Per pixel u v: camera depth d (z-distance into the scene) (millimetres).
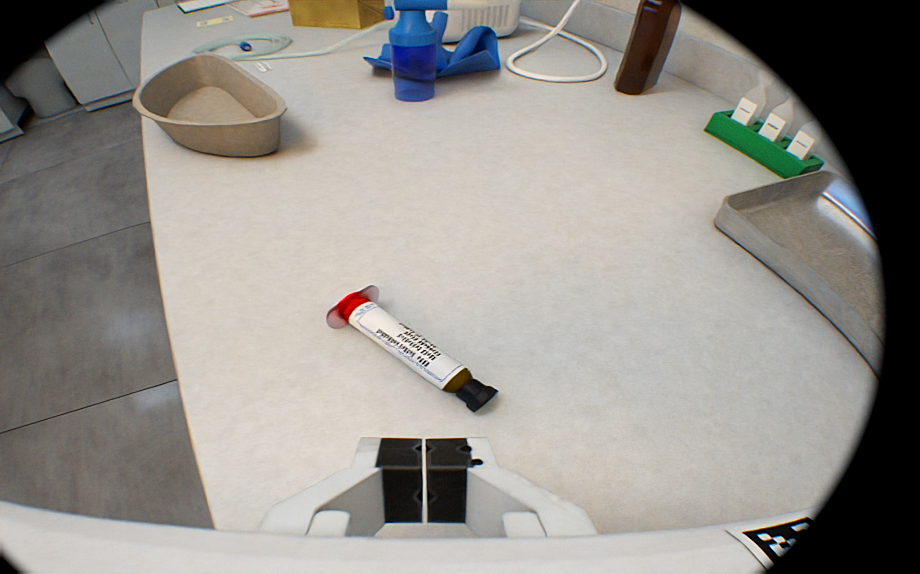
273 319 238
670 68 431
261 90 346
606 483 173
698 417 189
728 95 387
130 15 1967
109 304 1389
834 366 198
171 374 1205
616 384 202
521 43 501
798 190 284
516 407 198
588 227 273
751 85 354
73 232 1656
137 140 2124
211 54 417
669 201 287
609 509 166
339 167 329
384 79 436
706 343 213
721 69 374
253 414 203
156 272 1471
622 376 205
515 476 78
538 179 307
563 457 182
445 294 243
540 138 344
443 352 202
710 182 300
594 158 323
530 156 327
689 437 183
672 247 258
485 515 79
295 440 193
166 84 407
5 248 1631
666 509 164
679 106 381
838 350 204
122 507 967
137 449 1064
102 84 2284
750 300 229
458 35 487
